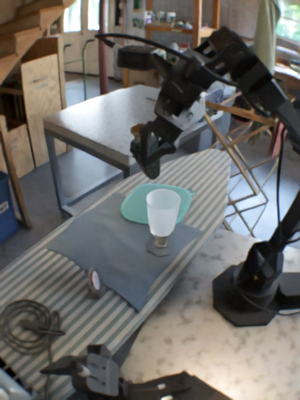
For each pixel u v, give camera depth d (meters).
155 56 0.357
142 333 0.660
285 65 3.210
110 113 1.705
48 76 2.283
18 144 2.350
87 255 0.719
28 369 0.455
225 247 0.893
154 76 4.106
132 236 0.777
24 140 2.391
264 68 0.312
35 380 0.435
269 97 0.337
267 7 1.089
